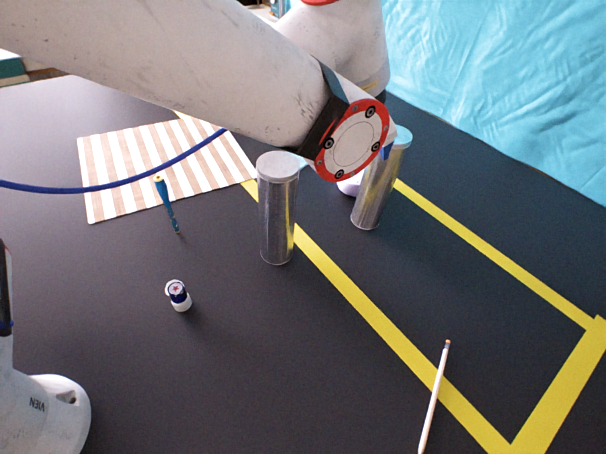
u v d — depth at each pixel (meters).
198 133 0.881
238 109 0.197
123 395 0.440
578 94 0.738
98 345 0.483
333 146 0.255
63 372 0.455
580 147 0.779
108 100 0.973
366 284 0.588
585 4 0.664
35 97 0.956
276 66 0.195
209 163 0.795
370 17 0.313
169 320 0.517
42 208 0.661
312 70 0.220
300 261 0.613
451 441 0.429
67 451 0.375
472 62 0.889
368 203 0.625
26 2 0.118
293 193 0.477
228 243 0.631
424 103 1.054
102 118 0.904
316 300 0.559
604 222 0.747
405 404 0.456
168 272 0.577
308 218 0.692
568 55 0.718
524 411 0.460
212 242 0.630
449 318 0.553
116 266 0.579
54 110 0.915
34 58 0.142
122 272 0.571
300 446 0.414
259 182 0.464
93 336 0.492
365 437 0.426
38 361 0.462
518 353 0.518
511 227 0.715
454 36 0.893
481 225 0.713
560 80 0.748
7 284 0.374
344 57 0.332
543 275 0.630
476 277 0.616
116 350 0.480
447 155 0.893
